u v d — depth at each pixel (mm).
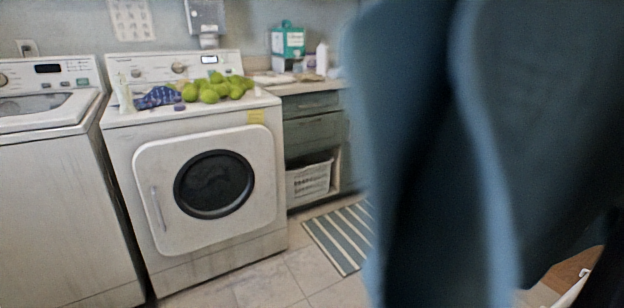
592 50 127
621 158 216
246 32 1875
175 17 1653
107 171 1129
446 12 94
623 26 129
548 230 202
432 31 94
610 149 194
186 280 1363
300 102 1586
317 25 2103
